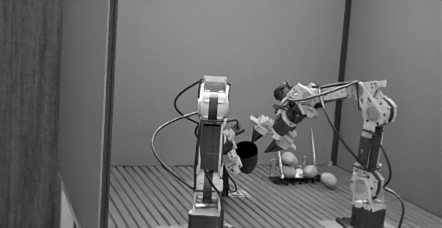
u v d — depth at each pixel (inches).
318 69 119.02
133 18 107.62
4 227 111.79
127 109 109.55
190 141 113.70
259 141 117.61
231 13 112.53
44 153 111.95
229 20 112.60
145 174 107.45
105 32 66.00
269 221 86.50
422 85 98.47
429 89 96.89
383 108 80.40
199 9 110.73
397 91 104.43
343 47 119.00
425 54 97.94
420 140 98.66
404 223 89.65
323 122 120.91
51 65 110.17
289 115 89.71
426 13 97.90
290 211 92.37
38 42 108.92
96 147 69.93
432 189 95.79
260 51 115.14
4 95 108.60
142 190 97.61
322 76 119.47
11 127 109.61
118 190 96.06
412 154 100.44
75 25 88.74
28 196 112.24
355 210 83.63
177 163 113.58
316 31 117.80
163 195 96.38
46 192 113.04
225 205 92.28
